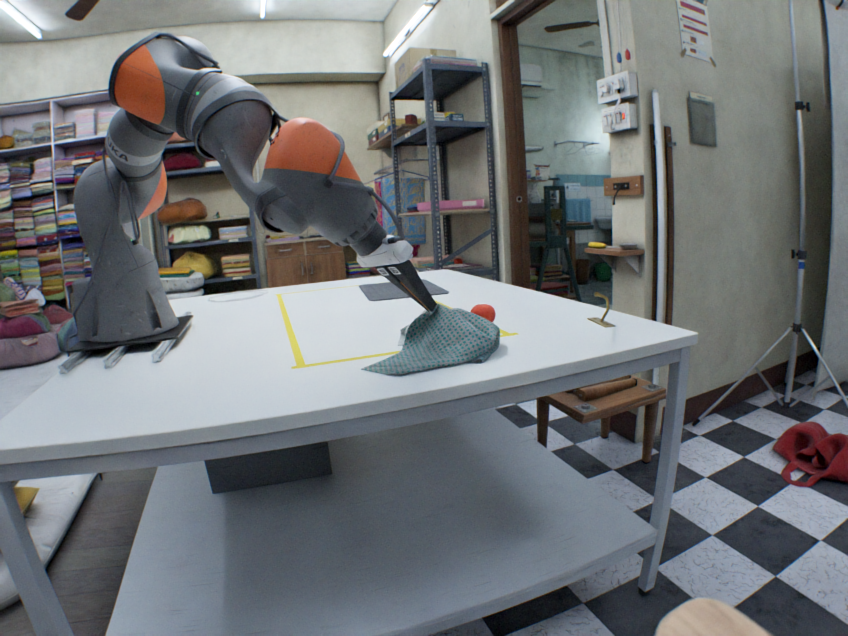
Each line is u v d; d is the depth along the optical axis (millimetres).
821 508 1198
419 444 1536
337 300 1530
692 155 1723
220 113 674
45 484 1447
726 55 1731
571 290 5315
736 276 1927
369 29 4410
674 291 1789
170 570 913
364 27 4389
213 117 676
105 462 566
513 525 1081
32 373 2871
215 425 607
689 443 1789
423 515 1148
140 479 1705
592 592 1086
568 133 5747
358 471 1380
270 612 815
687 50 1640
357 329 1118
